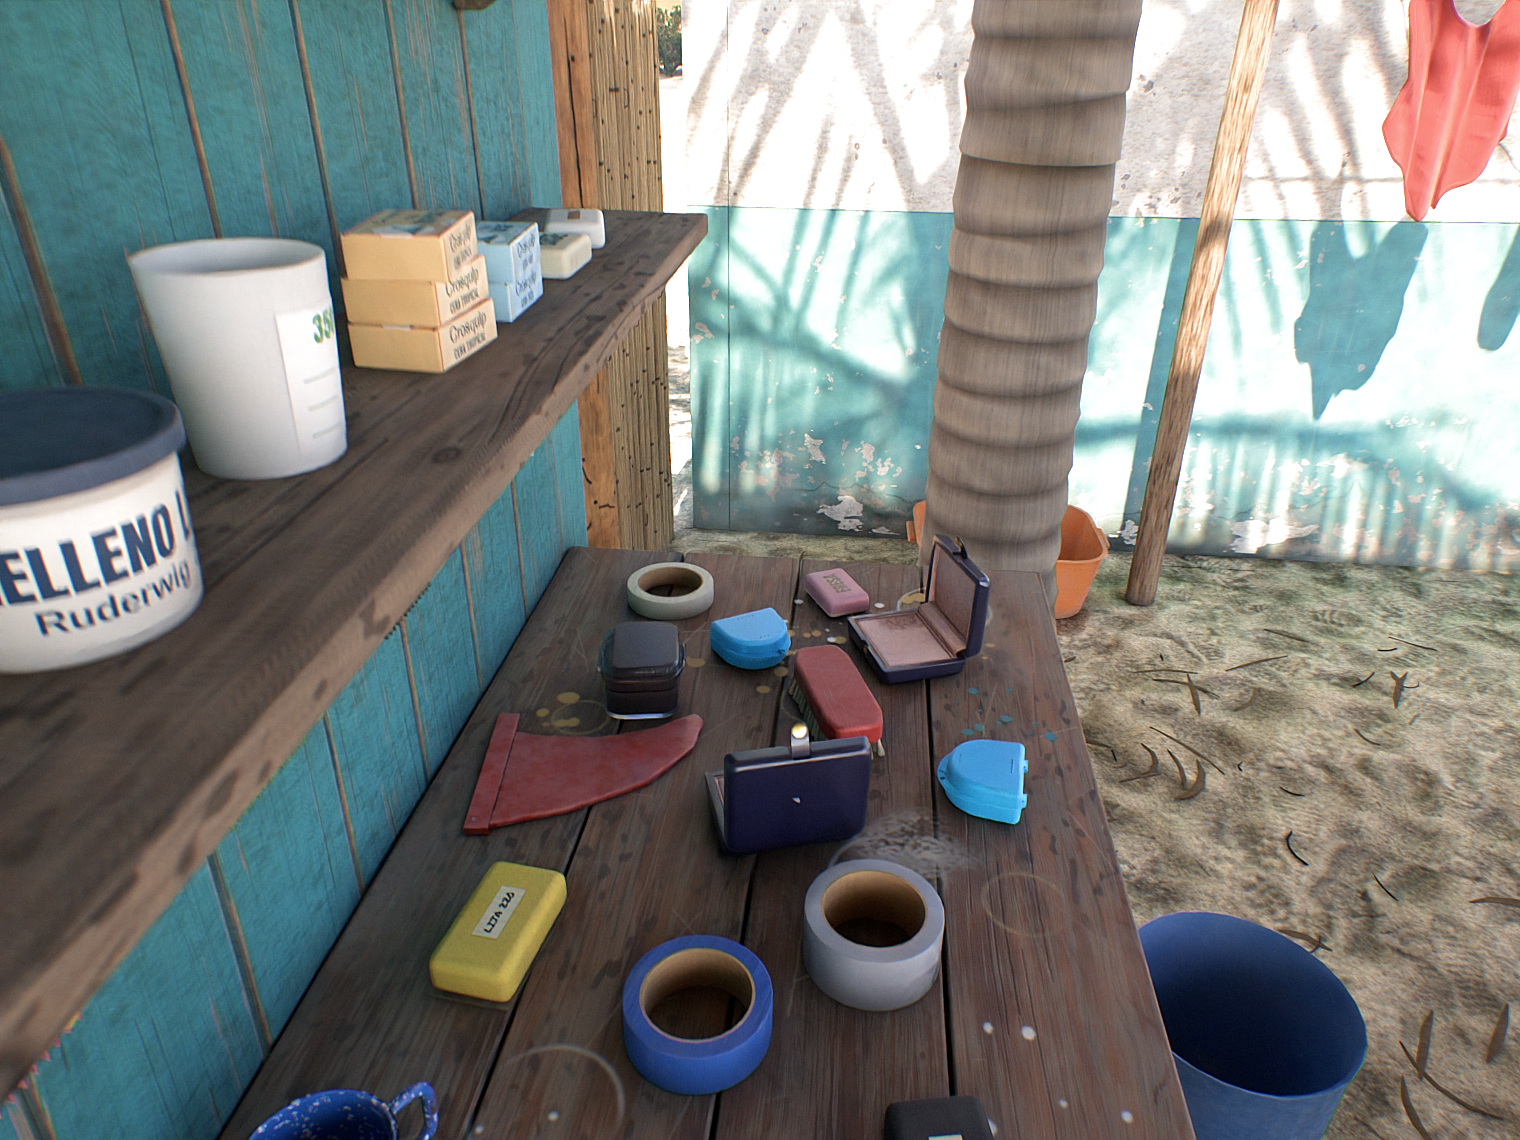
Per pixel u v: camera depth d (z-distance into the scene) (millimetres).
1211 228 2610
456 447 551
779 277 3086
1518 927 2029
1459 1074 1746
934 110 2848
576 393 681
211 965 677
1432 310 2961
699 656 1197
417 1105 712
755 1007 736
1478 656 2861
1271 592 3168
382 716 899
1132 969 818
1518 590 3190
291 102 713
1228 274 2966
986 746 999
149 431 372
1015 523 2027
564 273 880
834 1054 748
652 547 3070
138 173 570
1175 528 3321
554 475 1349
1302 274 2949
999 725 1090
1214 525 3304
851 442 3294
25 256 508
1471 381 3037
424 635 975
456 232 652
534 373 662
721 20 2801
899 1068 739
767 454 3339
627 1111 708
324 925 818
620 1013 775
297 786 765
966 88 1797
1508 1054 1784
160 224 588
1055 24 1652
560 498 1390
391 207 863
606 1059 742
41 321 510
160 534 375
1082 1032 767
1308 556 3321
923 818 964
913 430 3257
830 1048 752
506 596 1192
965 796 958
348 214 794
